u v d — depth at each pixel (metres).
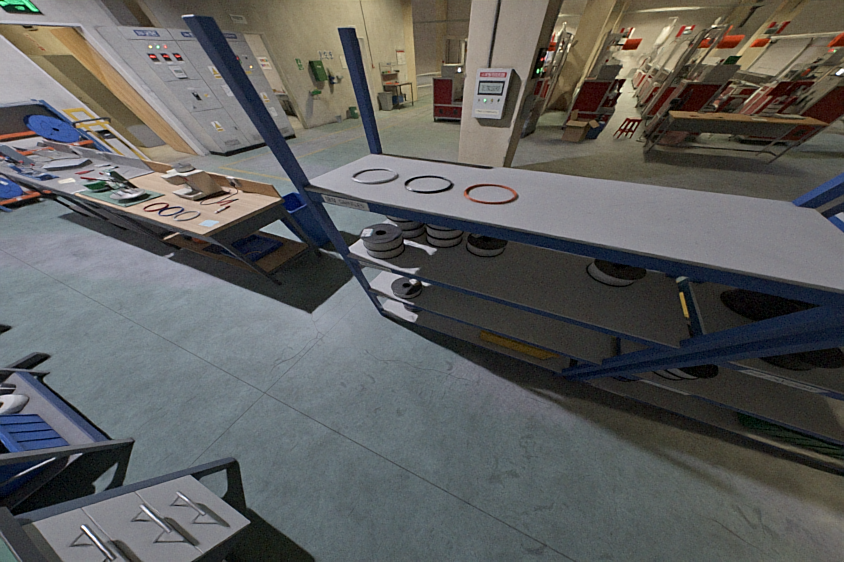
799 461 1.205
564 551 0.999
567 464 1.209
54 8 3.086
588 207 0.621
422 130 6.415
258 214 1.721
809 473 1.171
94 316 1.943
